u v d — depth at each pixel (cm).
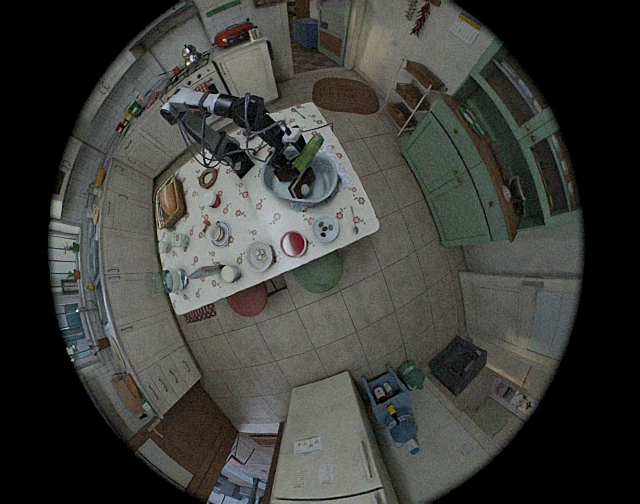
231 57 62.0
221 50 54.4
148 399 34.5
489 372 117.4
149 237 114.6
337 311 129.3
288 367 125.0
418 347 126.3
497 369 65.5
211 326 126.9
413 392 101.4
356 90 146.9
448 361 114.1
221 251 57.5
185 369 96.7
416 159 119.1
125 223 79.3
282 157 36.6
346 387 97.8
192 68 51.3
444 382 96.6
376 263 132.3
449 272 132.0
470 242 89.6
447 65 43.9
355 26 71.7
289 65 125.0
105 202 49.8
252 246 55.2
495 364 71.9
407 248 133.4
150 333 78.0
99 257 41.1
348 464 30.5
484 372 118.4
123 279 66.6
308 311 129.2
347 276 131.5
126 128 46.9
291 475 26.1
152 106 52.3
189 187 59.4
